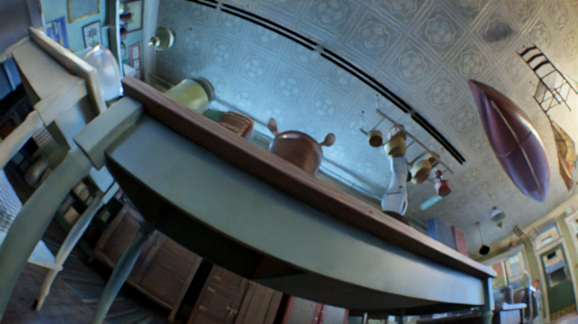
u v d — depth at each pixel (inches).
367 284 11.97
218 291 62.10
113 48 69.03
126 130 10.80
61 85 8.71
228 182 12.50
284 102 113.37
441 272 15.72
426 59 71.21
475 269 16.52
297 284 16.59
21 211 3.28
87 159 8.04
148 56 105.48
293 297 75.01
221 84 115.25
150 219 22.82
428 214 146.06
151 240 58.13
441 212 139.45
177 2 77.86
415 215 151.83
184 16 84.53
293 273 13.82
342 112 107.16
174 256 59.13
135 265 49.53
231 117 16.85
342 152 127.63
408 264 14.61
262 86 109.36
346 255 12.86
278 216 12.62
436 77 74.95
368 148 119.02
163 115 12.02
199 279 76.46
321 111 110.76
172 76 119.33
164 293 49.15
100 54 12.64
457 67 66.75
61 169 6.33
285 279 16.04
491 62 55.89
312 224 13.33
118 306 28.42
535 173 55.72
